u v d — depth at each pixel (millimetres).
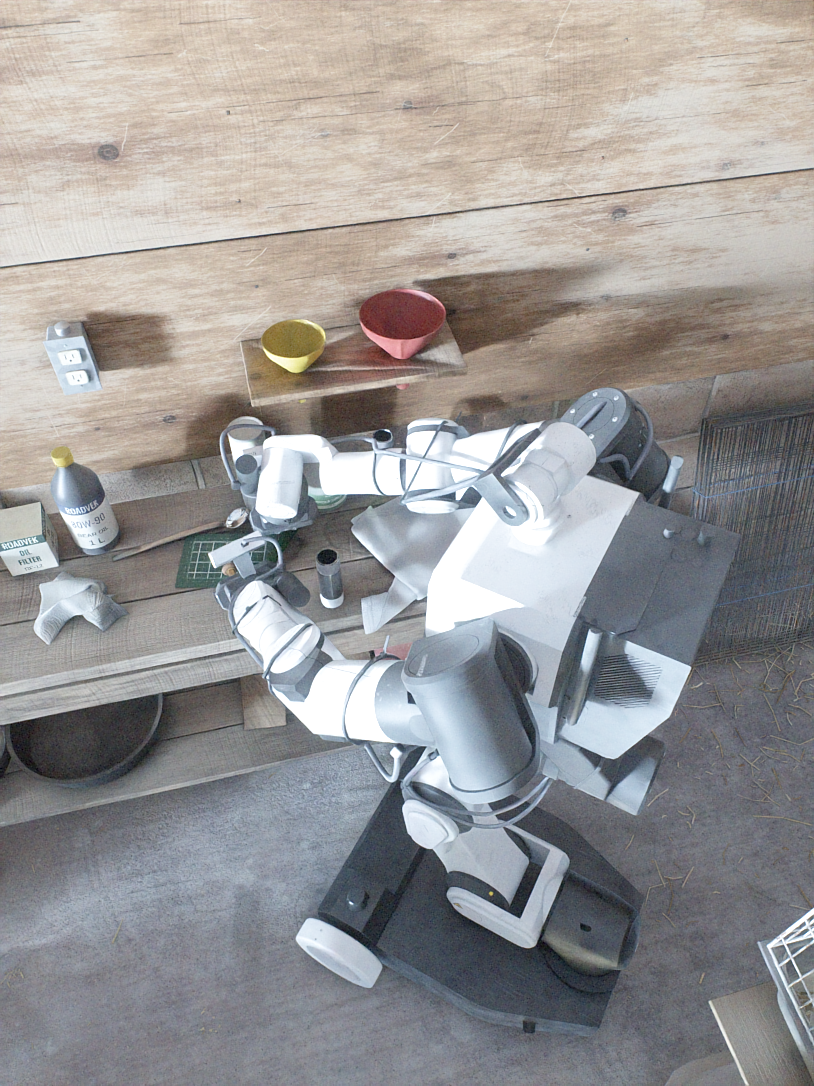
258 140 1239
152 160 1225
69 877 2034
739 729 2296
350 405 1671
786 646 2470
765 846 2089
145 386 1520
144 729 1955
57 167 1201
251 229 1341
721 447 2145
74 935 1949
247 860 2062
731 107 1379
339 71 1193
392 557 1586
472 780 813
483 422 1872
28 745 1915
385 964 1868
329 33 1153
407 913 1822
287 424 1669
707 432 2029
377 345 1485
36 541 1518
